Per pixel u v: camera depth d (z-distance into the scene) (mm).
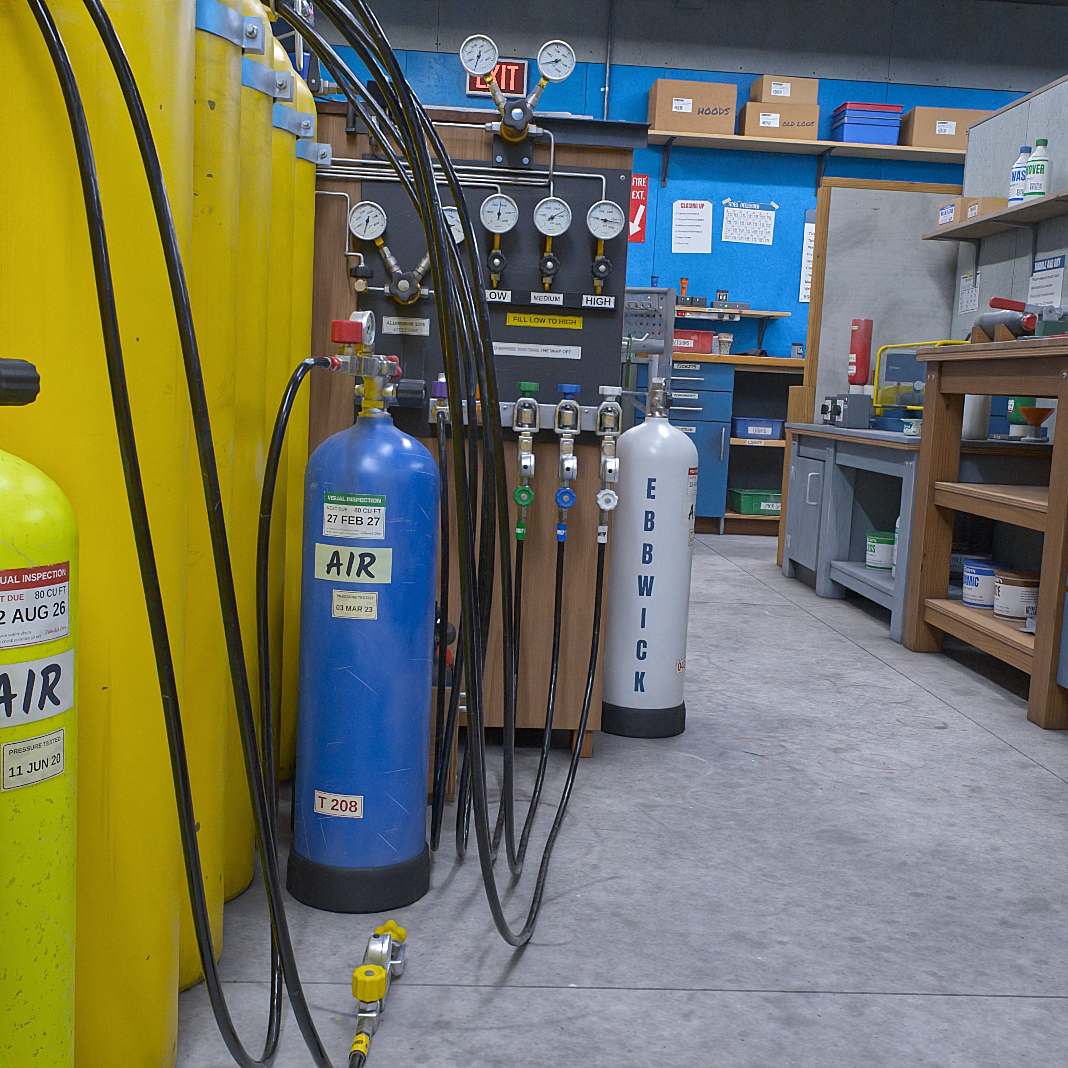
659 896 1840
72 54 1077
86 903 1173
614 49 6887
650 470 2612
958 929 1779
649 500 2619
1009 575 3403
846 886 1915
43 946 988
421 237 2351
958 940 1743
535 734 2662
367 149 2331
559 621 2354
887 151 6834
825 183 5127
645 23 6881
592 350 2397
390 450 1684
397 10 6791
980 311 4920
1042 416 3861
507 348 2385
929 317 5220
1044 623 2938
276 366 1921
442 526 1999
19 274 1088
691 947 1676
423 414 2391
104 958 1190
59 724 984
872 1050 1435
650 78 6917
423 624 1734
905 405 4371
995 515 3279
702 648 3653
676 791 2329
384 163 2323
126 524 1154
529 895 1820
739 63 6938
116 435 1136
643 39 6890
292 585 2217
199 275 1388
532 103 2293
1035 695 2968
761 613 4298
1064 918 1838
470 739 1373
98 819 1169
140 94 1116
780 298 7106
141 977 1224
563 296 2353
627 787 2338
